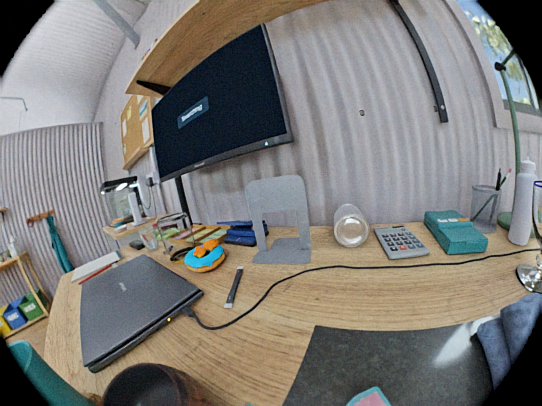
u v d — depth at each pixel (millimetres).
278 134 293
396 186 355
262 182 327
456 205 257
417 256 202
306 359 111
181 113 401
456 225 184
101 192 824
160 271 286
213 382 94
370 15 207
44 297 630
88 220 1463
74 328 108
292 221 521
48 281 754
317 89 368
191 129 397
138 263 330
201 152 399
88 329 105
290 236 424
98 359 72
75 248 1233
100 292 198
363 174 384
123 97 1004
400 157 328
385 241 263
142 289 221
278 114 281
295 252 332
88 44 596
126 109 918
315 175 457
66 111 1362
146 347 125
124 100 982
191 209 769
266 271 286
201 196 720
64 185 1135
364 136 363
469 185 226
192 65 498
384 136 327
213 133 364
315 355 113
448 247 164
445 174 270
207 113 357
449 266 144
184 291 218
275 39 359
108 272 282
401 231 278
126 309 166
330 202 449
